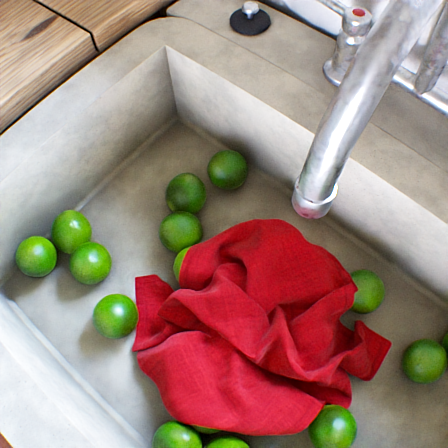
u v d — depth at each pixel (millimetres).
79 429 328
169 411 423
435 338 476
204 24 529
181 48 510
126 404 458
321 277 461
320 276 461
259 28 512
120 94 508
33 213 508
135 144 595
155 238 547
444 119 452
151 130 605
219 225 552
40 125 466
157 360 441
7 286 523
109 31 525
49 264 495
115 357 482
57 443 320
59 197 531
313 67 489
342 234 540
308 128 449
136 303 509
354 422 403
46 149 464
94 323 457
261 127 507
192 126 621
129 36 525
